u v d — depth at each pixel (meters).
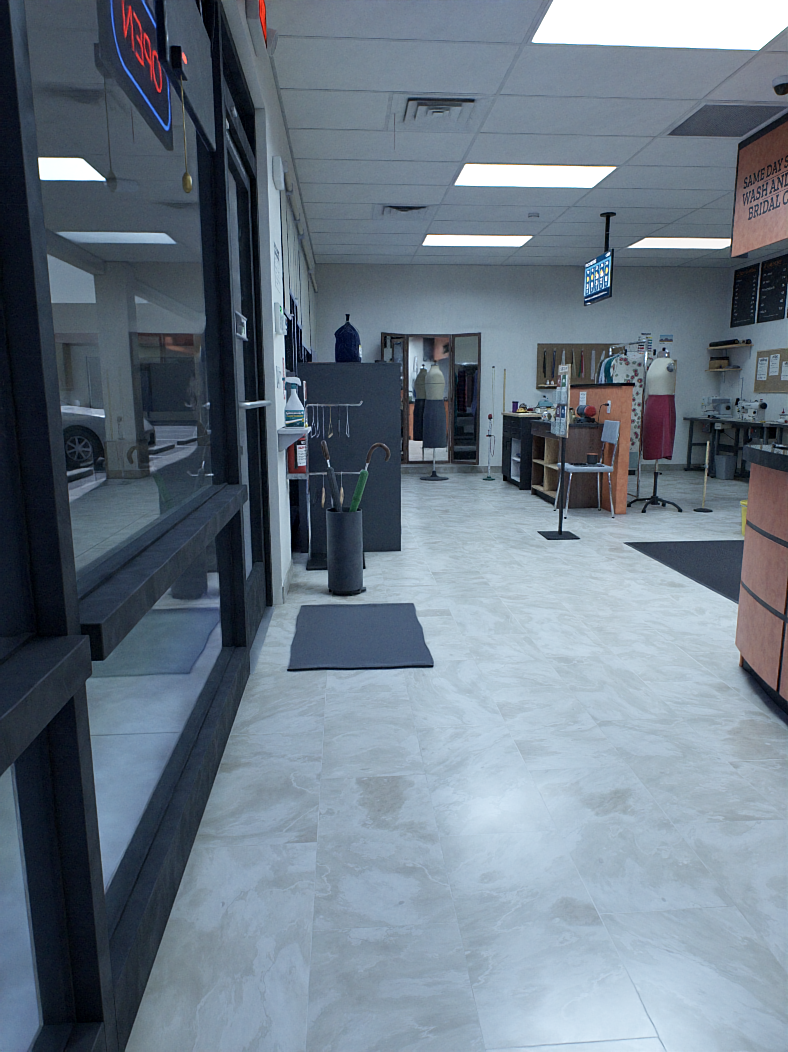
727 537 5.556
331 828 1.861
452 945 1.465
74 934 1.099
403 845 1.790
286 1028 1.275
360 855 1.752
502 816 1.910
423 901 1.592
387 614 3.638
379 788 2.048
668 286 9.839
